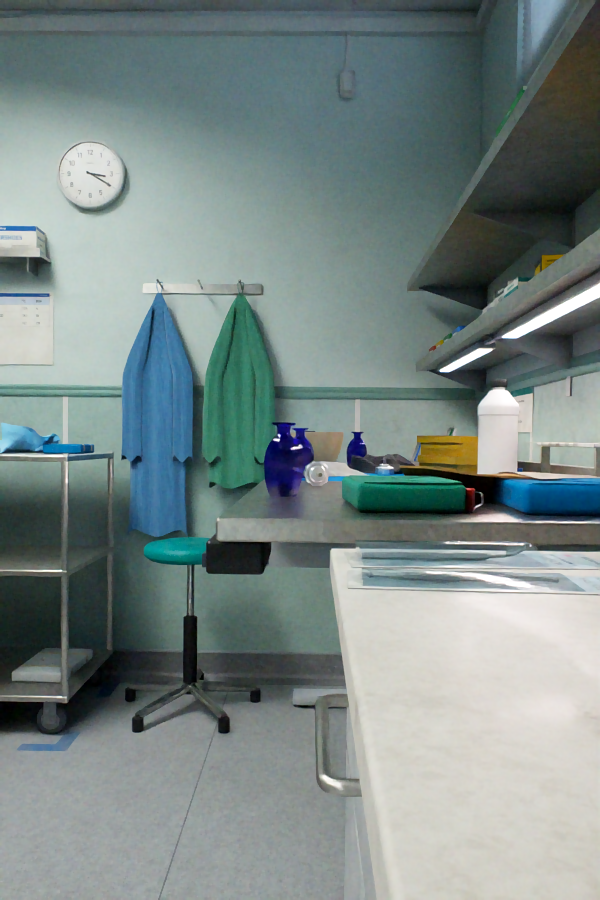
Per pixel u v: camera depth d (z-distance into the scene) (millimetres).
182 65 2885
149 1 2813
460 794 234
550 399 2001
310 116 2883
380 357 2904
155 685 2621
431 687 335
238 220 2899
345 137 2883
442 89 2872
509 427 1506
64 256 2914
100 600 2949
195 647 2576
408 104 2875
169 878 1589
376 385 2908
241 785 2020
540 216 1835
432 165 2880
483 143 2830
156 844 1722
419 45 2868
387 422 2911
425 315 2897
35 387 2923
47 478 2939
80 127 2899
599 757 262
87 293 2916
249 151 2890
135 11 2881
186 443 2837
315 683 2874
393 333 2901
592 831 212
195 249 2905
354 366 2907
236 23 2843
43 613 2955
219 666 2947
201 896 1528
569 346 1842
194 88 2887
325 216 2893
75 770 2100
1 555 2584
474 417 2905
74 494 2939
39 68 2895
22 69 2896
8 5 2849
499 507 1050
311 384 2912
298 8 2848
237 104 2886
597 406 1672
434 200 2884
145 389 2854
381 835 213
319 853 1692
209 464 2865
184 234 2904
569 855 200
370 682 341
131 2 2821
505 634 429
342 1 2799
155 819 1835
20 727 2406
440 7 2830
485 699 320
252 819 1840
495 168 1542
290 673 2943
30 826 1795
